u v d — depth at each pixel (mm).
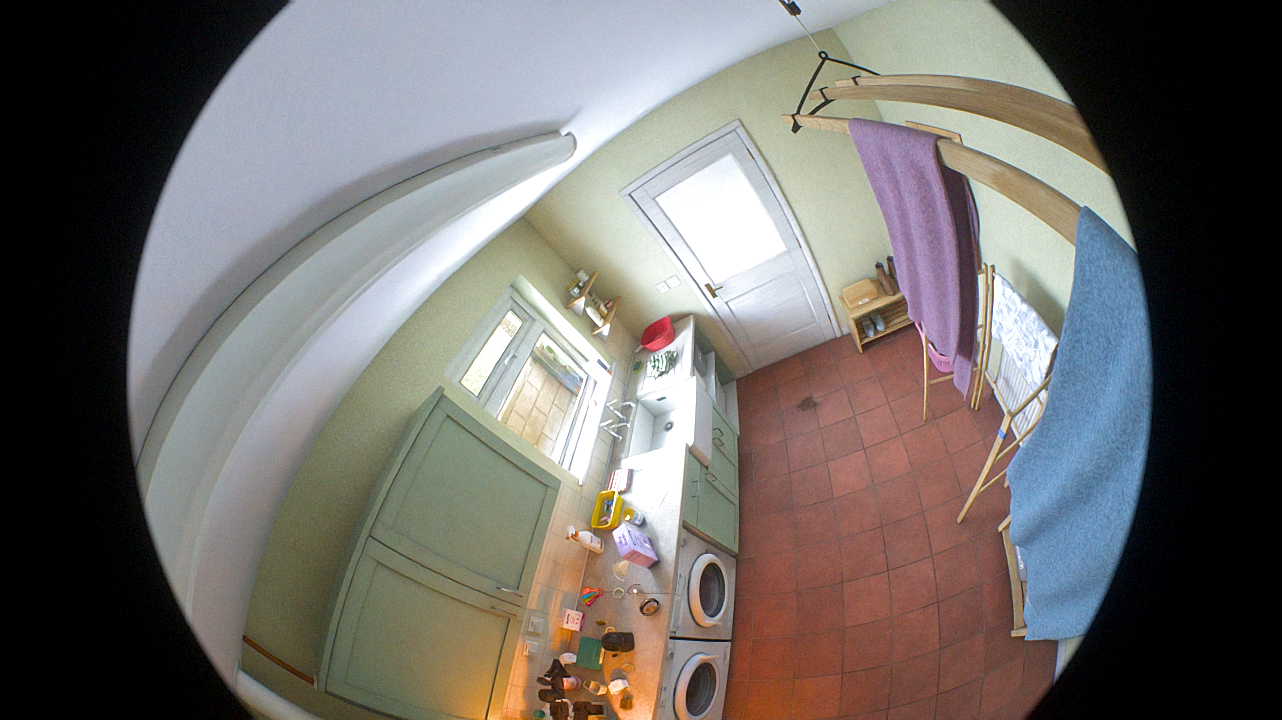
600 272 2666
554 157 658
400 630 617
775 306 2635
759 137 1697
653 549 1495
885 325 2231
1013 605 499
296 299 166
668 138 1818
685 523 1633
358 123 133
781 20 558
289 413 405
